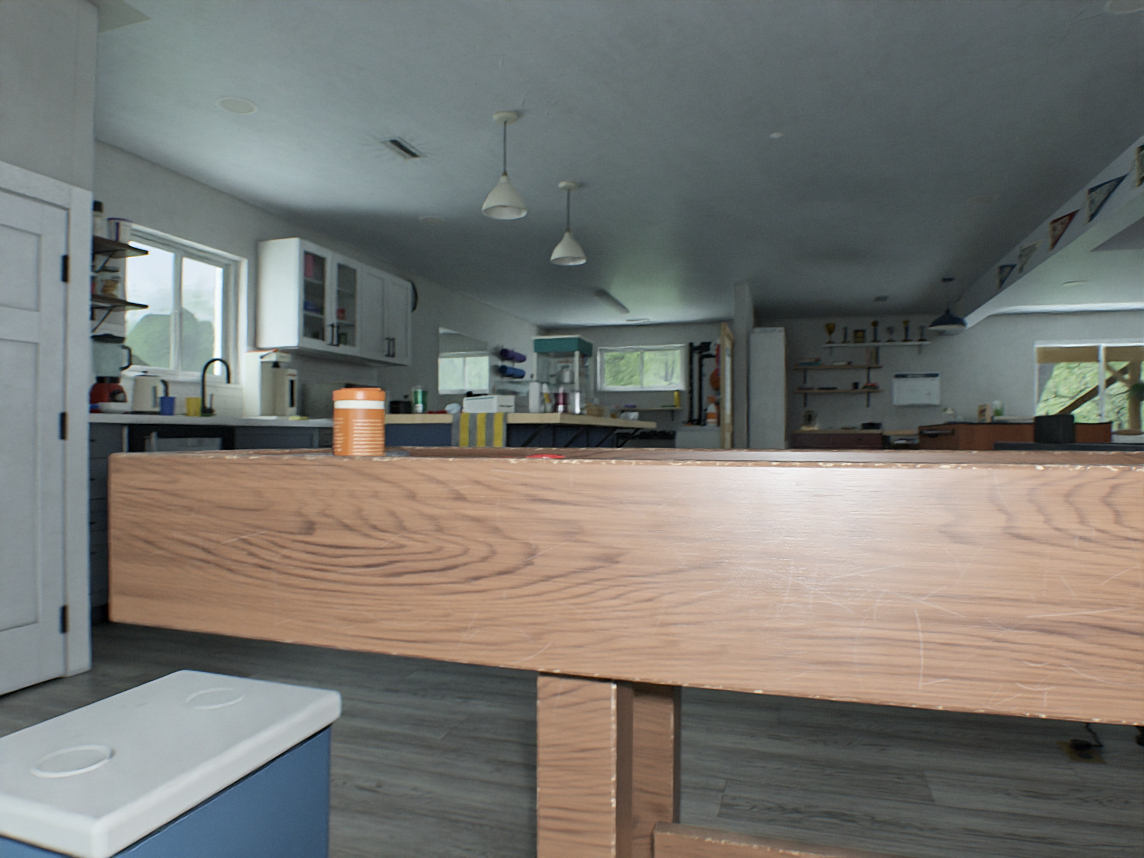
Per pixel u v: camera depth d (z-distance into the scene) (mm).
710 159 3954
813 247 5790
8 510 2208
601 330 10093
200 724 1011
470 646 557
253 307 4720
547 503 538
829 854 715
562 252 4272
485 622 553
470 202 4709
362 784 1682
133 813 781
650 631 515
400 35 2710
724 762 1806
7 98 2186
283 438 4120
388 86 3117
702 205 4755
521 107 3329
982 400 8656
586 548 529
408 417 2997
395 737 1953
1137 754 1799
